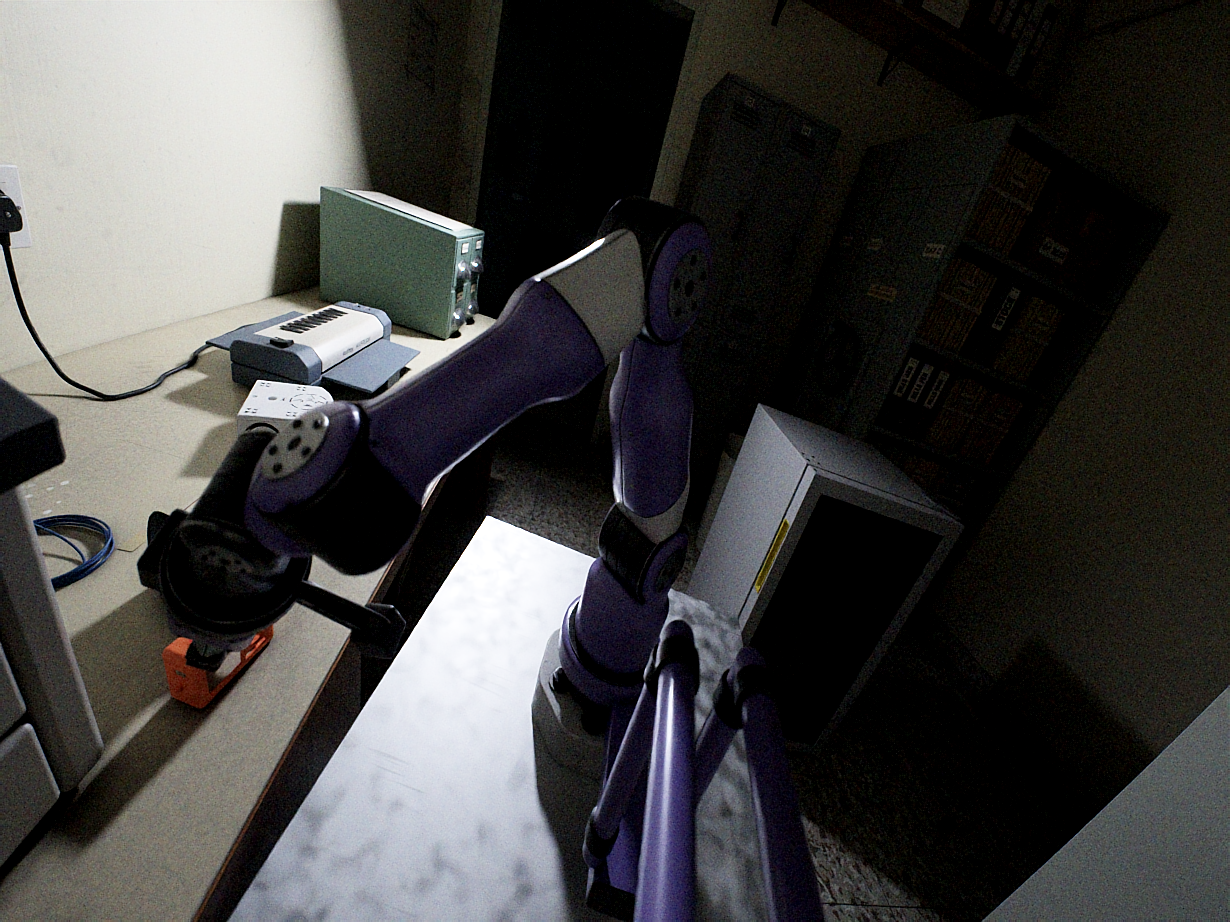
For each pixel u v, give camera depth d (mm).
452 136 2083
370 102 1305
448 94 1919
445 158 2052
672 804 134
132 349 676
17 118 501
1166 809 430
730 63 2117
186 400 622
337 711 485
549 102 5066
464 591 564
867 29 2042
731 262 2035
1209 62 1598
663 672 195
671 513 346
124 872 249
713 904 374
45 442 174
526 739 437
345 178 1259
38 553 219
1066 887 494
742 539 1332
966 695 1985
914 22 1865
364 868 318
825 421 2147
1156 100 1755
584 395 3555
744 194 1923
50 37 516
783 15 2057
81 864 244
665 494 331
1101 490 1717
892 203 2013
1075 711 1658
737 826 436
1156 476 1559
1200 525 1422
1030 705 1812
